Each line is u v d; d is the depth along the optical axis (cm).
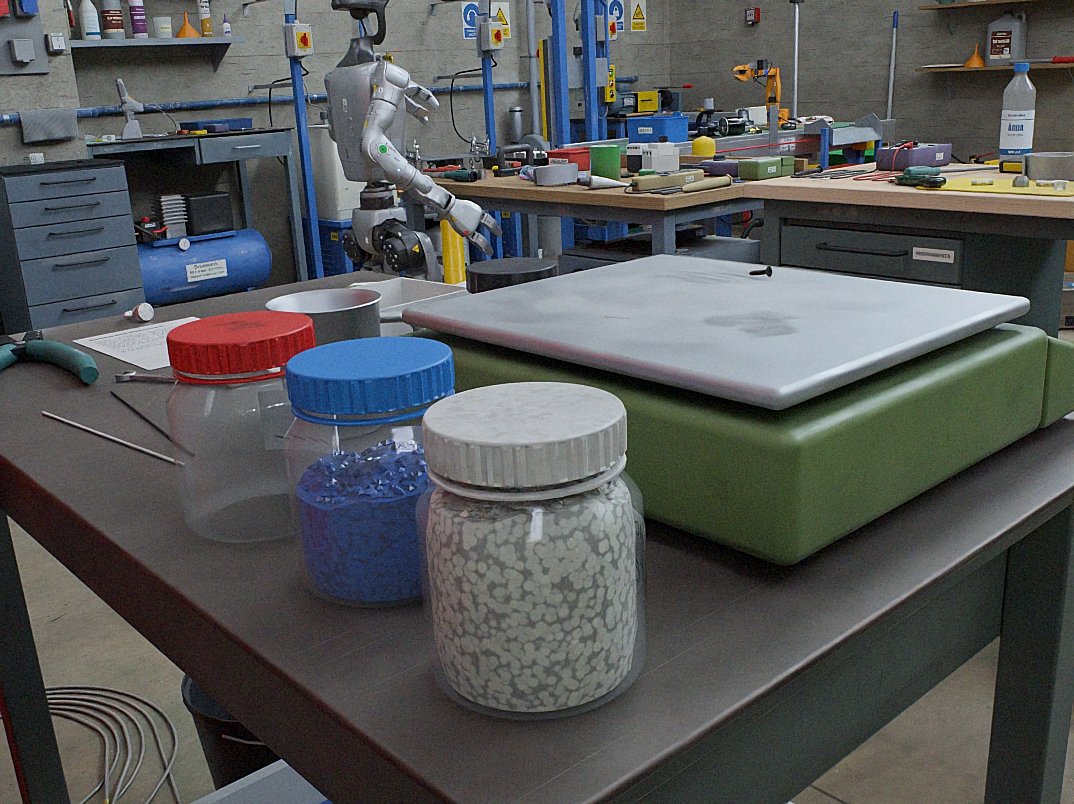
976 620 68.6
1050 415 61.4
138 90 514.2
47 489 63.6
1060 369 61.2
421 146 630.3
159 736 185.3
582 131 714.0
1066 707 71.9
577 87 455.1
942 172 213.9
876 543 51.0
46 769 111.2
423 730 38.1
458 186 292.5
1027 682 70.7
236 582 50.3
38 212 372.5
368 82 257.4
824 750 58.1
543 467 35.5
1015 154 222.1
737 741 51.9
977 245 196.3
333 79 267.5
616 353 51.6
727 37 715.7
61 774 112.4
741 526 47.0
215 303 117.4
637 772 35.3
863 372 48.4
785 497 44.9
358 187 545.4
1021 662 70.7
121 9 501.4
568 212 266.6
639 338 54.2
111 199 388.7
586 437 35.9
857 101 655.1
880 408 48.3
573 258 275.7
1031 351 58.0
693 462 48.2
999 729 73.2
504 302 64.5
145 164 523.5
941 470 53.4
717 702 38.9
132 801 168.3
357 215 275.6
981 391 54.7
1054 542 67.1
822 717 57.2
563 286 68.5
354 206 545.6
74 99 416.1
